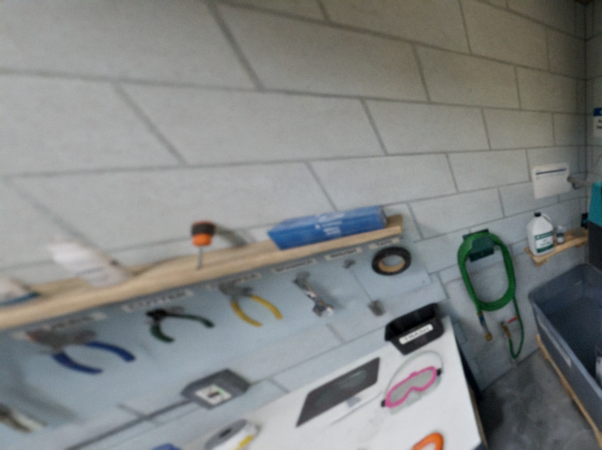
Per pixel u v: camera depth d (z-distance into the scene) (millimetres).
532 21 971
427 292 1049
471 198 1045
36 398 500
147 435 631
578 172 1483
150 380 595
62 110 433
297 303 743
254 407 766
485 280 1251
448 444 682
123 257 523
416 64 761
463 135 933
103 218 493
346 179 736
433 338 1009
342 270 795
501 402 1479
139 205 515
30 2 391
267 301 674
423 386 794
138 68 467
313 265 739
